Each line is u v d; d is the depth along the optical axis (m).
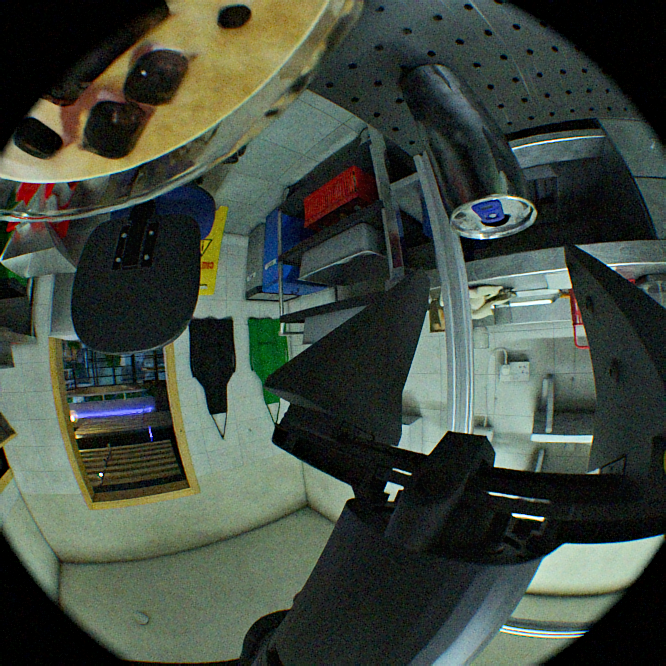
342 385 0.079
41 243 0.364
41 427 0.667
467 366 0.181
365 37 0.058
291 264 1.391
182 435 1.494
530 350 0.848
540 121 0.091
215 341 1.723
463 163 0.081
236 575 1.135
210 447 1.641
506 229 0.109
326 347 0.081
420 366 1.290
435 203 0.192
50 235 0.394
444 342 1.179
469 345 0.184
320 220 1.321
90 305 0.395
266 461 1.968
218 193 1.225
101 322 0.409
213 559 1.261
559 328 0.737
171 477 2.587
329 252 1.077
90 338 0.388
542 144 0.299
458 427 0.190
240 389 1.870
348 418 0.081
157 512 1.218
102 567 0.604
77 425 4.474
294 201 1.261
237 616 0.722
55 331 0.695
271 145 0.899
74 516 0.662
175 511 1.327
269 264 1.571
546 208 0.568
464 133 0.076
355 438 0.078
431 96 0.080
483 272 0.477
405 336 0.098
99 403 5.252
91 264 0.399
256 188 1.262
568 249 0.051
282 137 0.853
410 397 1.342
